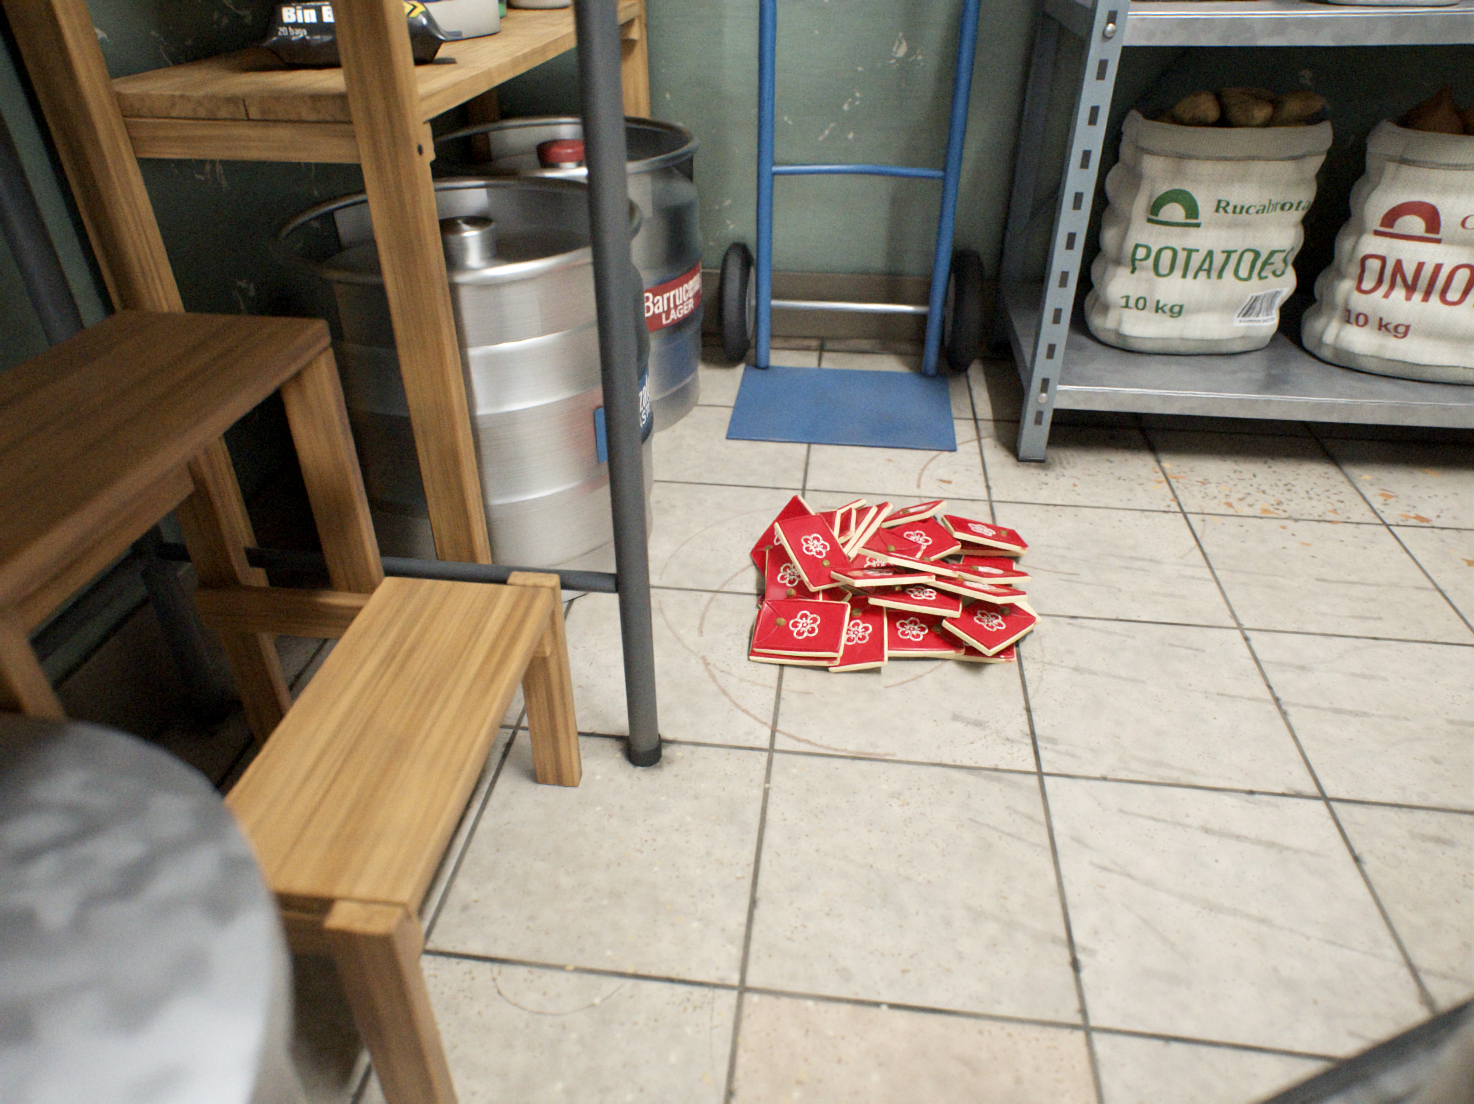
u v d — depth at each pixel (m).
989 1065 0.697
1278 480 1.389
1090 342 1.504
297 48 0.895
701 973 0.757
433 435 0.913
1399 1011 0.731
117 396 0.600
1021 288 1.711
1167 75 1.531
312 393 0.724
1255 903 0.807
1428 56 1.493
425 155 0.802
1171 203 1.348
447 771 0.624
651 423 1.200
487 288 0.934
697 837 0.867
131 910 0.324
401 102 0.757
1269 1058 0.701
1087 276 1.727
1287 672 1.046
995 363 1.739
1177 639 1.094
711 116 1.664
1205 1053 0.704
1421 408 1.324
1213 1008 0.732
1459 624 1.114
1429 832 0.868
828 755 0.949
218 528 0.804
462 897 0.816
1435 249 1.292
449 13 1.075
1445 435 1.501
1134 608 1.141
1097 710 0.999
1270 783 0.916
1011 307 1.633
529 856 0.851
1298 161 1.311
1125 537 1.267
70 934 0.314
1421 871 0.834
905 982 0.750
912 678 1.042
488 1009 0.734
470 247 1.059
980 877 0.830
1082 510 1.323
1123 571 1.204
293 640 1.100
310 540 1.247
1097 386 1.369
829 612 1.055
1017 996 0.740
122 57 0.893
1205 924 0.791
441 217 1.245
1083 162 1.211
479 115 1.644
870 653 1.043
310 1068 0.698
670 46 1.614
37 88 0.787
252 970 0.317
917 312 1.675
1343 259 1.373
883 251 1.749
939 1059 0.700
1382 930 0.787
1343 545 1.249
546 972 0.759
